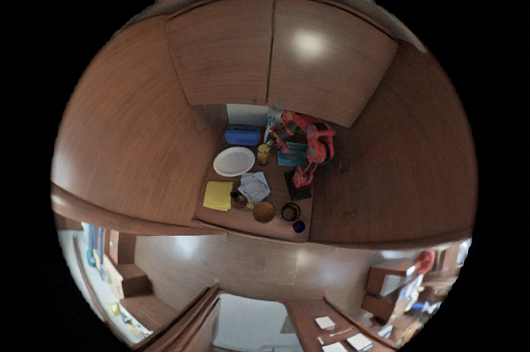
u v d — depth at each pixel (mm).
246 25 115
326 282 1187
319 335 370
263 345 706
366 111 262
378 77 148
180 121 372
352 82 207
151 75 149
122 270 624
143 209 269
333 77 218
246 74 265
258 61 222
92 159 72
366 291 1041
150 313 449
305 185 639
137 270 909
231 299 1072
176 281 1073
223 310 985
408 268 550
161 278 1039
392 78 111
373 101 218
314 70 218
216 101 369
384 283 772
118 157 155
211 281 1153
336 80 223
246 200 626
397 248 115
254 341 748
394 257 1218
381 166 216
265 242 1394
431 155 68
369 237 213
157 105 234
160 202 354
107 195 129
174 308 850
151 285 936
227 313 969
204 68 237
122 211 181
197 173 603
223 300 1054
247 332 836
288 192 689
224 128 808
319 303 976
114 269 490
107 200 129
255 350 621
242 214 635
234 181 701
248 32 136
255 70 251
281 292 1148
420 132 86
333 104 302
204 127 559
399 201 148
